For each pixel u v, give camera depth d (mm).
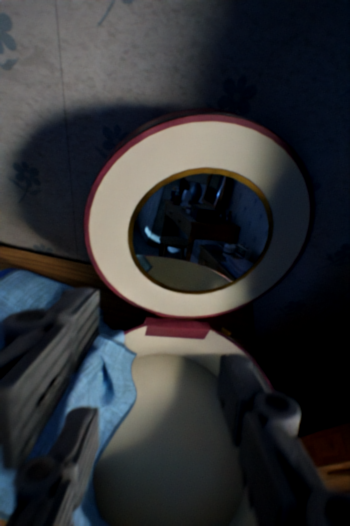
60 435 115
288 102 334
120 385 377
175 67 320
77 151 409
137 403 425
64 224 520
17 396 57
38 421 68
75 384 322
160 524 350
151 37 302
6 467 59
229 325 548
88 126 380
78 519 256
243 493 386
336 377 898
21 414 58
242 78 321
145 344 435
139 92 343
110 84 339
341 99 326
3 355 68
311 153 376
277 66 309
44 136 397
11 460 59
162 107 353
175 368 468
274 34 289
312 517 61
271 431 84
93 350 353
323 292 589
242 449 92
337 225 459
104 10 289
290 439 84
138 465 380
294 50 297
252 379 110
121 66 324
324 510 62
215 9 280
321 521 60
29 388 61
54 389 75
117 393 378
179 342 446
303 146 370
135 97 347
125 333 373
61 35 308
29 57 327
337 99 327
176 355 482
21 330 79
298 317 668
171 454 396
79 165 426
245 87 327
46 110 370
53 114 373
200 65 316
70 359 94
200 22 288
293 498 66
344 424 355
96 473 366
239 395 101
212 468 396
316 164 387
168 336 412
